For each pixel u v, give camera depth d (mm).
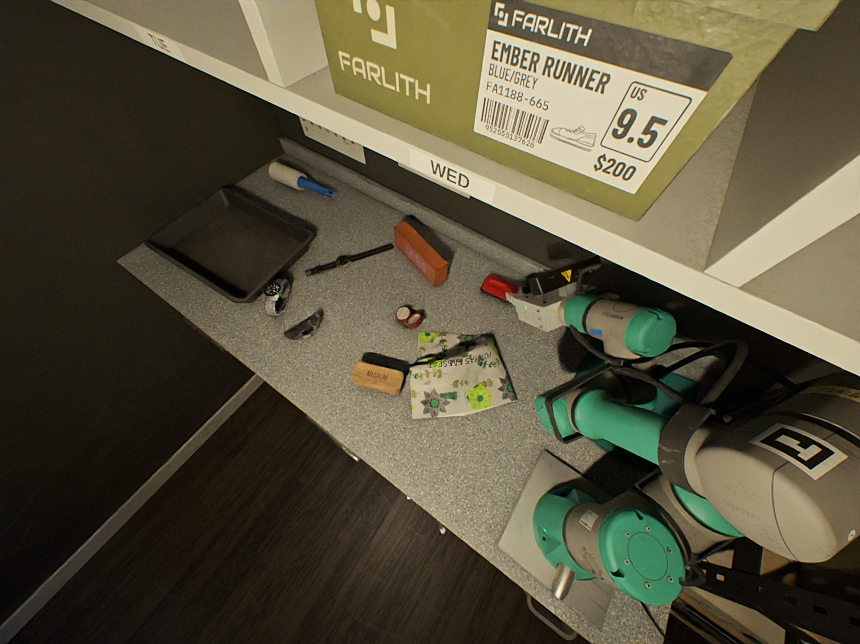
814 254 169
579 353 689
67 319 761
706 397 267
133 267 771
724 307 167
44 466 891
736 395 707
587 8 126
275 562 1204
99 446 1002
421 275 784
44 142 590
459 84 178
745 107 246
